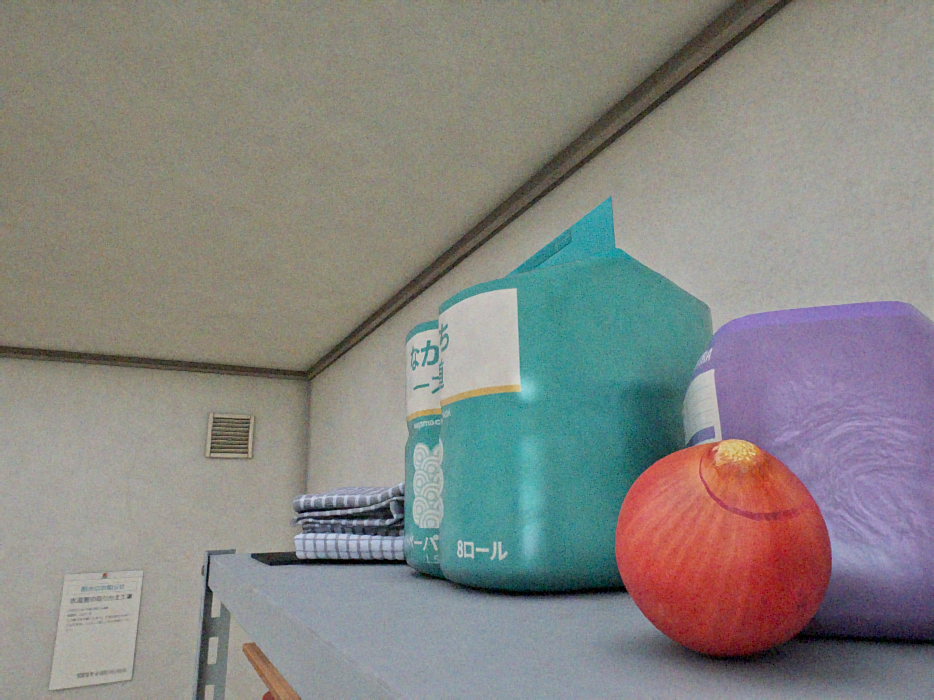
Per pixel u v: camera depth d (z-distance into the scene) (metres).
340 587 0.405
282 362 2.117
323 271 1.305
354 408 1.735
